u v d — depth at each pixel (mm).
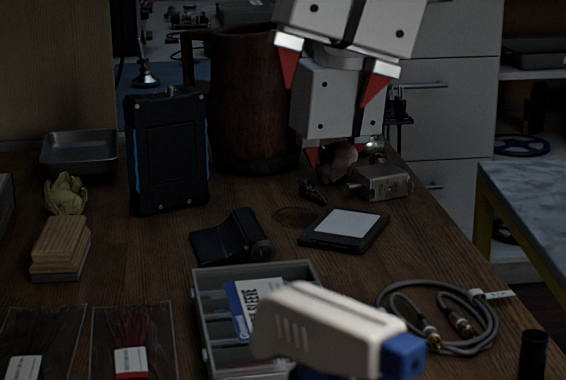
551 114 2710
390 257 858
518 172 1351
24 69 1200
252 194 1025
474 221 1430
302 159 1144
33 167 1124
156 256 865
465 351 678
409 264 843
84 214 971
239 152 1068
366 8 647
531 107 2475
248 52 1030
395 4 653
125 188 1048
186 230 926
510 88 2727
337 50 969
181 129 951
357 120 1031
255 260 841
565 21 2677
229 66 1043
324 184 1055
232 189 1041
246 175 1084
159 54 1789
